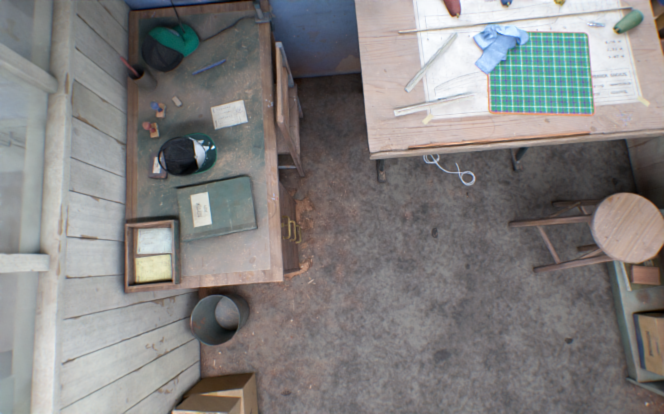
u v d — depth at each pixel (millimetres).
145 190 1469
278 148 1809
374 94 1354
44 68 1182
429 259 2147
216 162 1482
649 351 1881
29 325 1051
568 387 2017
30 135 1146
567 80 1343
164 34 1441
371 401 2028
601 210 1533
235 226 1408
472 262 2139
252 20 1583
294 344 2086
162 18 1594
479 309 2095
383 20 1403
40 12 1216
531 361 2044
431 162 2233
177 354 1806
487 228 2169
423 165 2241
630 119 1317
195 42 1553
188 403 1685
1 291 2173
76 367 1135
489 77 1351
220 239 1430
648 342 1886
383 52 1381
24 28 1317
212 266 1414
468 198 2201
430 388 2032
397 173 2236
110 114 1415
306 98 2329
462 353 2058
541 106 1329
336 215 2202
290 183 2241
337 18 1808
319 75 2346
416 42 1385
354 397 2033
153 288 1405
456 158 2243
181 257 1422
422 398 2025
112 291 1341
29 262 1011
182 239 1404
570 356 2043
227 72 1545
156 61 1470
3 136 1661
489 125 1325
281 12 1733
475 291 2112
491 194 2202
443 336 2076
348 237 2179
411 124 1332
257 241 1426
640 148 2125
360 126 2291
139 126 1515
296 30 1875
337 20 1823
